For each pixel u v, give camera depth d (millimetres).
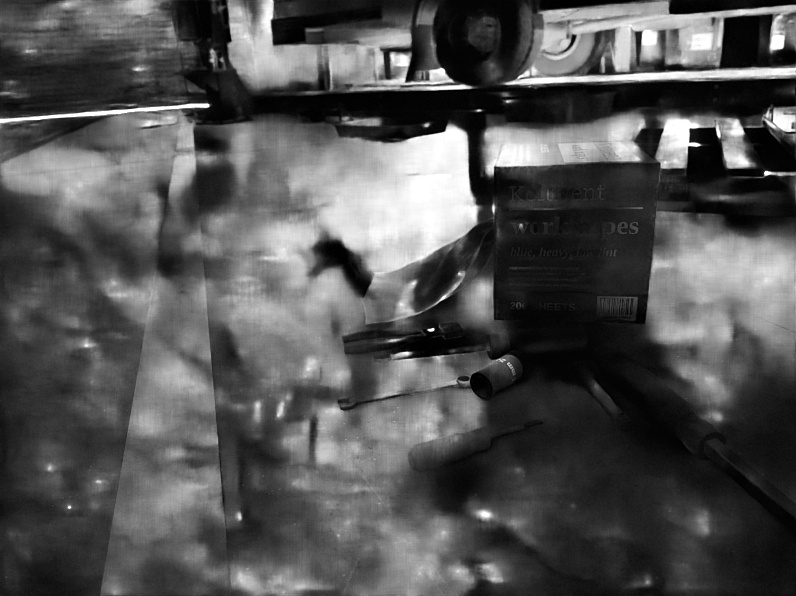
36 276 1286
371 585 462
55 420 720
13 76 8591
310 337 903
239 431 675
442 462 584
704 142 2135
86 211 1927
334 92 5564
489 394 697
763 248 1166
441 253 1119
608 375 708
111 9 8706
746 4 3387
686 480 552
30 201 2171
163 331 957
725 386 701
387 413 692
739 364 747
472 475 578
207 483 590
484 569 470
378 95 5009
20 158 3616
